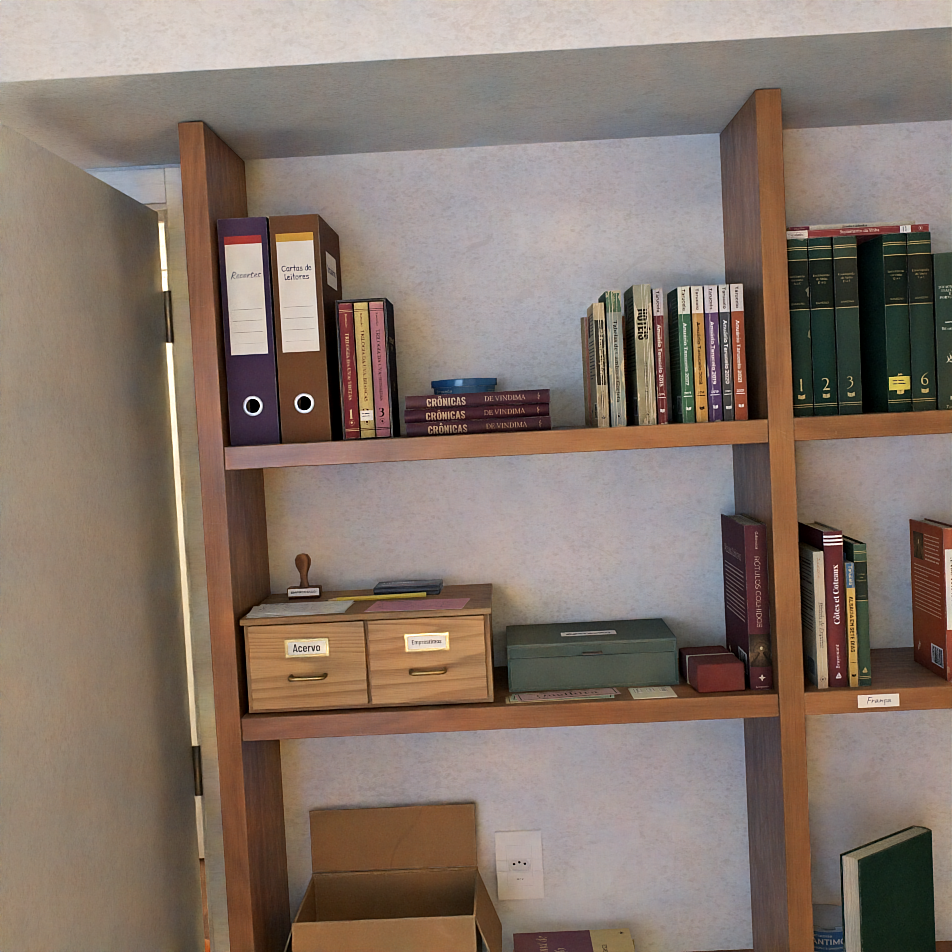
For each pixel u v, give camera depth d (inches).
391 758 89.71
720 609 88.70
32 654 60.80
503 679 84.72
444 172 87.46
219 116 74.77
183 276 87.72
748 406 81.46
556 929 90.13
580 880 89.91
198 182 75.55
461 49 64.52
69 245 69.08
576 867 89.87
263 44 64.70
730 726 89.12
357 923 79.66
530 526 88.65
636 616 88.84
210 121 75.89
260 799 82.05
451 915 88.26
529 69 67.90
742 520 81.51
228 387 77.46
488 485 88.55
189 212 75.65
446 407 77.79
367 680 78.13
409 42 64.56
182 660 88.25
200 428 76.32
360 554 88.98
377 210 87.69
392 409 78.11
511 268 87.72
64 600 65.53
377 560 88.98
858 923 77.32
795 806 76.84
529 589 88.88
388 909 88.32
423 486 88.64
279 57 64.72
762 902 85.29
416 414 77.60
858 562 77.11
